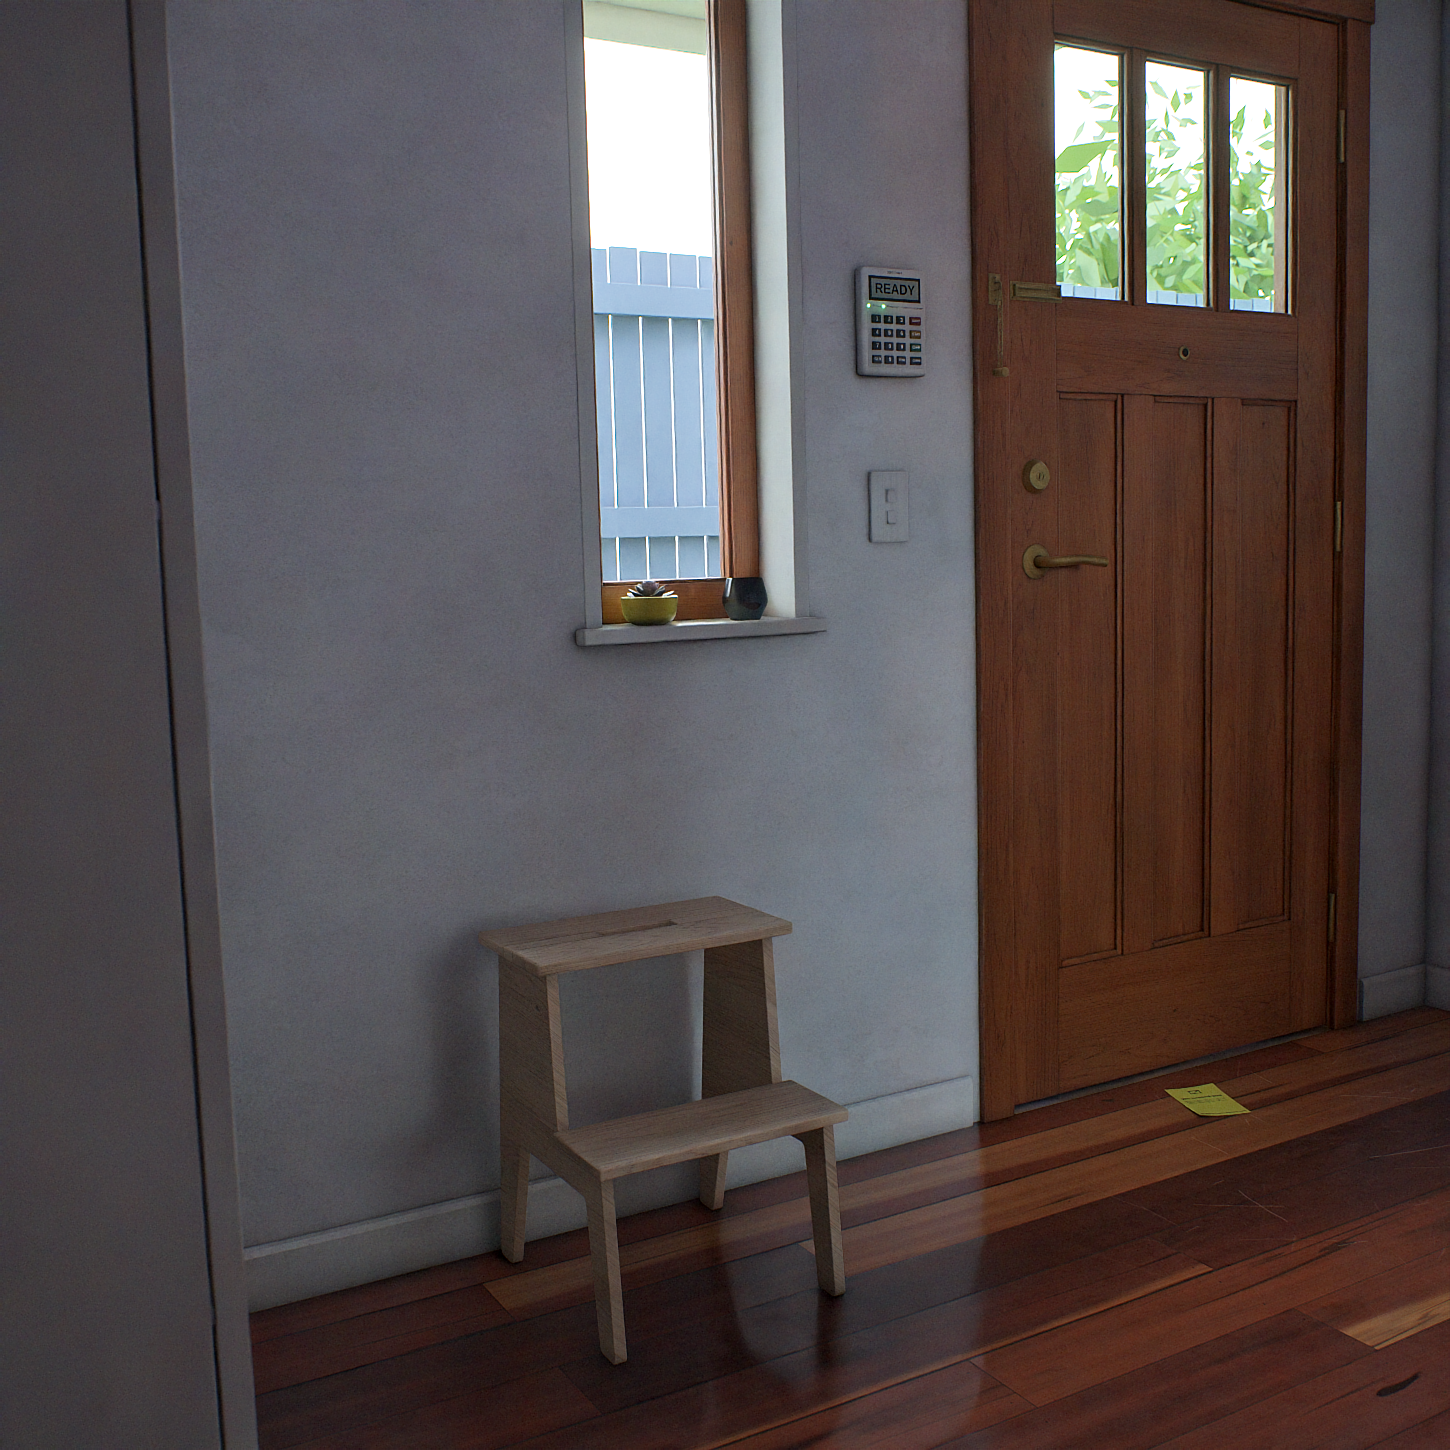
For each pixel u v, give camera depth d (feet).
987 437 8.760
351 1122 7.284
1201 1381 6.277
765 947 7.410
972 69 8.529
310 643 7.009
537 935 7.258
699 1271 7.382
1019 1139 8.902
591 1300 7.121
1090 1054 9.626
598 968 7.867
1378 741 10.744
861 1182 8.365
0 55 2.415
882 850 8.693
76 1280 2.622
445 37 7.088
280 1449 5.972
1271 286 25.096
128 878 2.613
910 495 8.592
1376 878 10.853
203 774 2.669
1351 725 10.508
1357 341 10.235
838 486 8.352
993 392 8.756
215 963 2.704
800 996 8.496
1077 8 8.916
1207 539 9.794
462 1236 7.570
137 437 2.564
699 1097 8.227
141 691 2.600
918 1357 6.538
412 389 7.148
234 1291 2.766
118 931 2.612
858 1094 8.748
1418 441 10.704
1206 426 9.722
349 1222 7.318
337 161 6.892
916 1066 8.938
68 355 2.501
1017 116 8.760
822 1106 7.067
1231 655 9.962
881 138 8.310
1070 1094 9.563
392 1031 7.349
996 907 9.071
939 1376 6.382
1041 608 9.135
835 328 8.262
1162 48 9.263
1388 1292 6.961
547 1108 6.955
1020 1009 9.307
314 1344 6.777
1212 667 9.888
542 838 7.655
